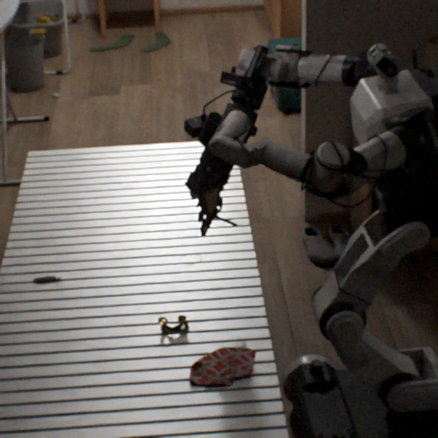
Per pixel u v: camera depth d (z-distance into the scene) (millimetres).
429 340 3885
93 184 3441
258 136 5571
